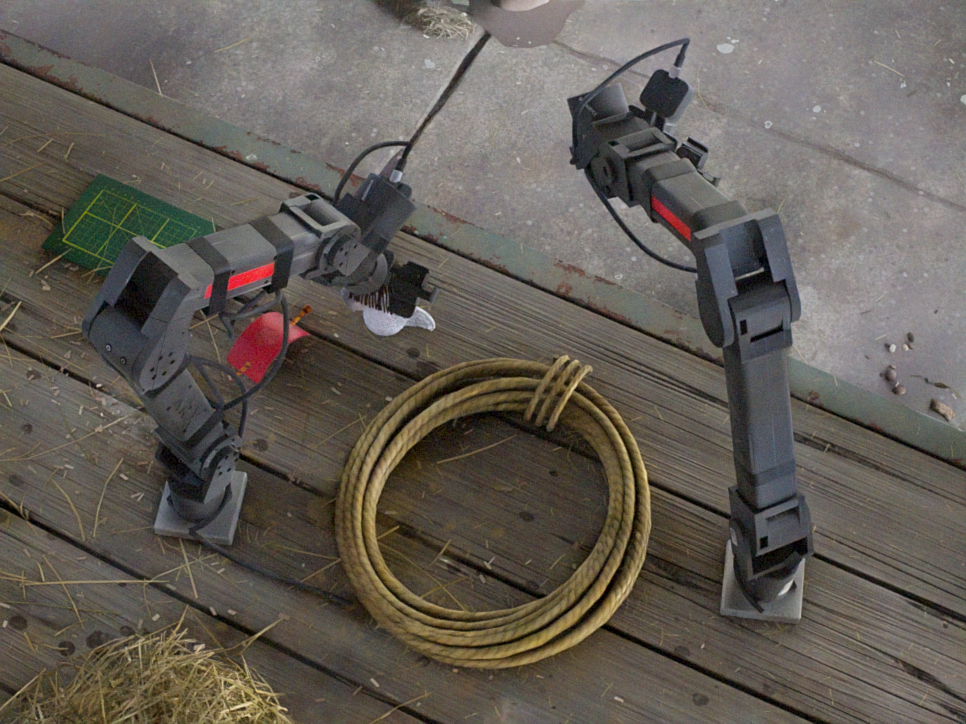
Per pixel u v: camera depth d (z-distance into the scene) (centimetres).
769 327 175.2
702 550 201.1
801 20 371.2
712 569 199.8
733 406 181.9
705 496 205.2
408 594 195.2
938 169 349.3
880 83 361.7
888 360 323.9
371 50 364.6
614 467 203.6
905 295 332.1
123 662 177.9
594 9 371.8
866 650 194.2
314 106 356.0
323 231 181.3
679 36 367.9
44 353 214.8
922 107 358.3
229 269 171.2
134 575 200.0
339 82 359.6
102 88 238.7
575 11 371.4
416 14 366.7
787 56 365.4
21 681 191.0
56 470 205.9
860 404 212.3
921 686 191.7
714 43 367.0
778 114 356.5
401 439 205.5
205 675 191.9
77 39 365.9
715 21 370.5
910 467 207.5
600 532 202.3
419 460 207.3
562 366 214.9
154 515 202.9
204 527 200.1
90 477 205.5
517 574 199.3
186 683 174.2
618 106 197.9
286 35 366.7
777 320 174.9
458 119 354.5
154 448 207.8
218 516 201.0
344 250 184.6
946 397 319.6
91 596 196.9
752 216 174.1
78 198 228.3
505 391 209.6
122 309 169.3
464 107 356.3
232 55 363.5
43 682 191.0
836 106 358.0
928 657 193.7
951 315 329.7
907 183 347.6
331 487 205.2
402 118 354.5
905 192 345.9
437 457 207.6
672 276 333.9
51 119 235.7
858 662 193.4
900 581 199.2
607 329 217.9
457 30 367.9
